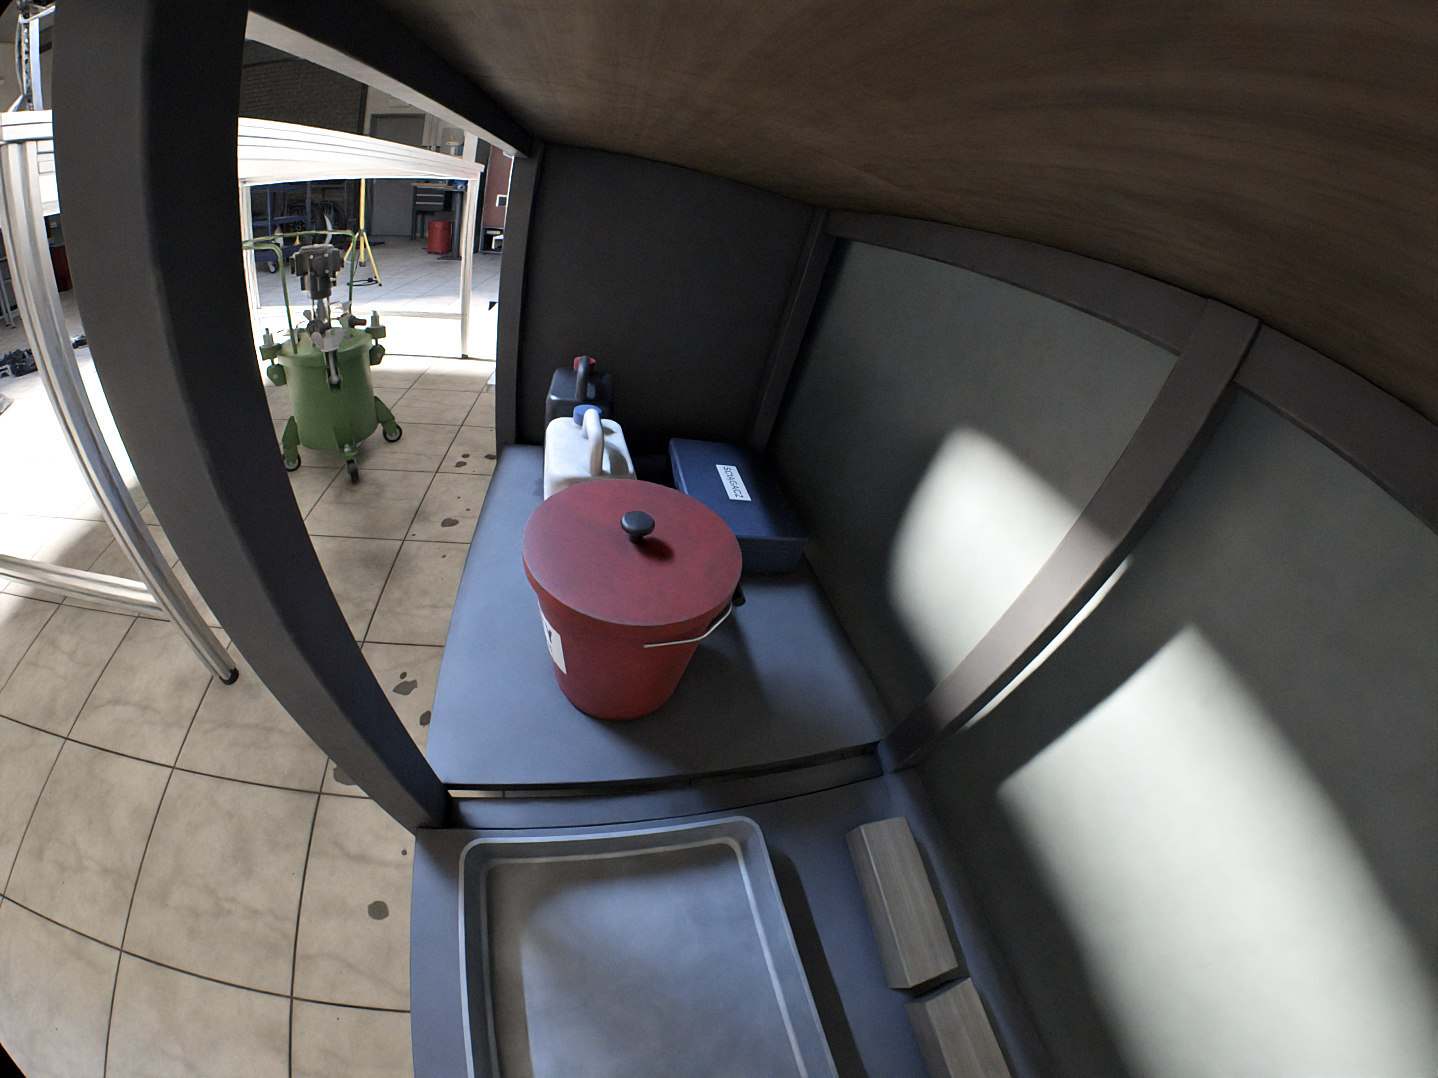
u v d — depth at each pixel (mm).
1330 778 151
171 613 376
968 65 127
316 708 204
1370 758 124
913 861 428
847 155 361
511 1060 212
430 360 1694
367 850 423
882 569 788
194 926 218
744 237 867
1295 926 128
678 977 317
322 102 3470
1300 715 191
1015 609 423
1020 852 440
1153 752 318
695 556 469
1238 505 267
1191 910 225
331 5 82
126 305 61
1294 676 203
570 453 600
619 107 356
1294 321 150
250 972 222
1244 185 89
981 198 330
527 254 758
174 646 474
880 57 150
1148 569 355
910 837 453
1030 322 491
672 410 1105
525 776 448
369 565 804
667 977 315
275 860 348
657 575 432
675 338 986
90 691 317
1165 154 110
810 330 1068
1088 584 350
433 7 127
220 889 275
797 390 1128
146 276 60
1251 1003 125
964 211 407
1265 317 179
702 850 435
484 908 319
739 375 1087
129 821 247
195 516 113
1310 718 182
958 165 270
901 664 720
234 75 55
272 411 1106
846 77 186
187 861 271
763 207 830
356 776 268
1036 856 417
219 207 78
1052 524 473
